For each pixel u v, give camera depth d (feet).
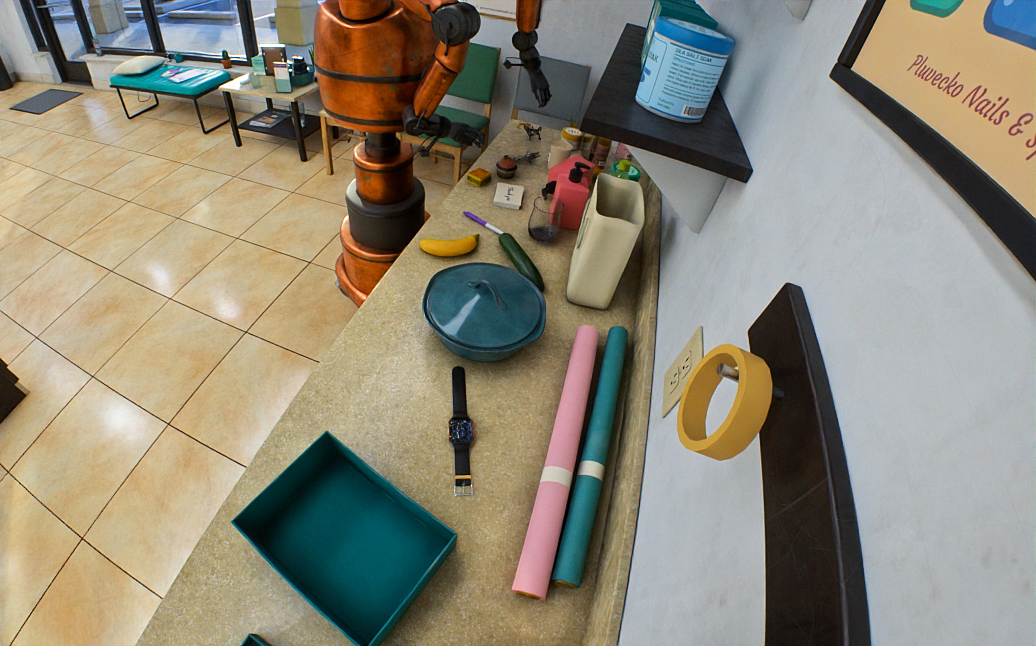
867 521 0.589
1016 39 0.431
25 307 5.414
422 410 2.330
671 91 1.805
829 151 1.069
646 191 4.421
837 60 1.004
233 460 4.603
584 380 2.440
